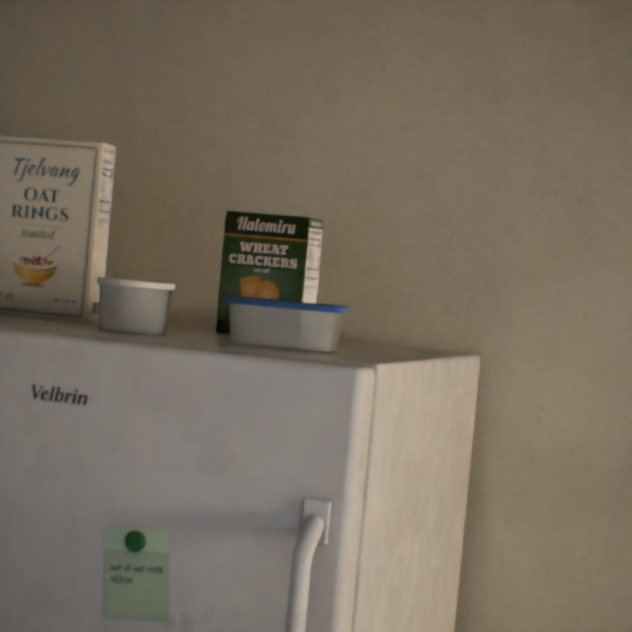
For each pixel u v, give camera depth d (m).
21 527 2.306
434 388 2.580
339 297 3.030
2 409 2.314
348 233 3.026
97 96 3.158
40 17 3.190
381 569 2.364
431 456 2.605
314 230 2.743
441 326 2.980
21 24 3.201
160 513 2.251
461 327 2.970
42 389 2.298
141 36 3.134
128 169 3.140
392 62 3.004
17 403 2.308
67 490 2.287
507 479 2.948
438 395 2.612
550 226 2.928
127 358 2.264
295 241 2.732
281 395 2.205
